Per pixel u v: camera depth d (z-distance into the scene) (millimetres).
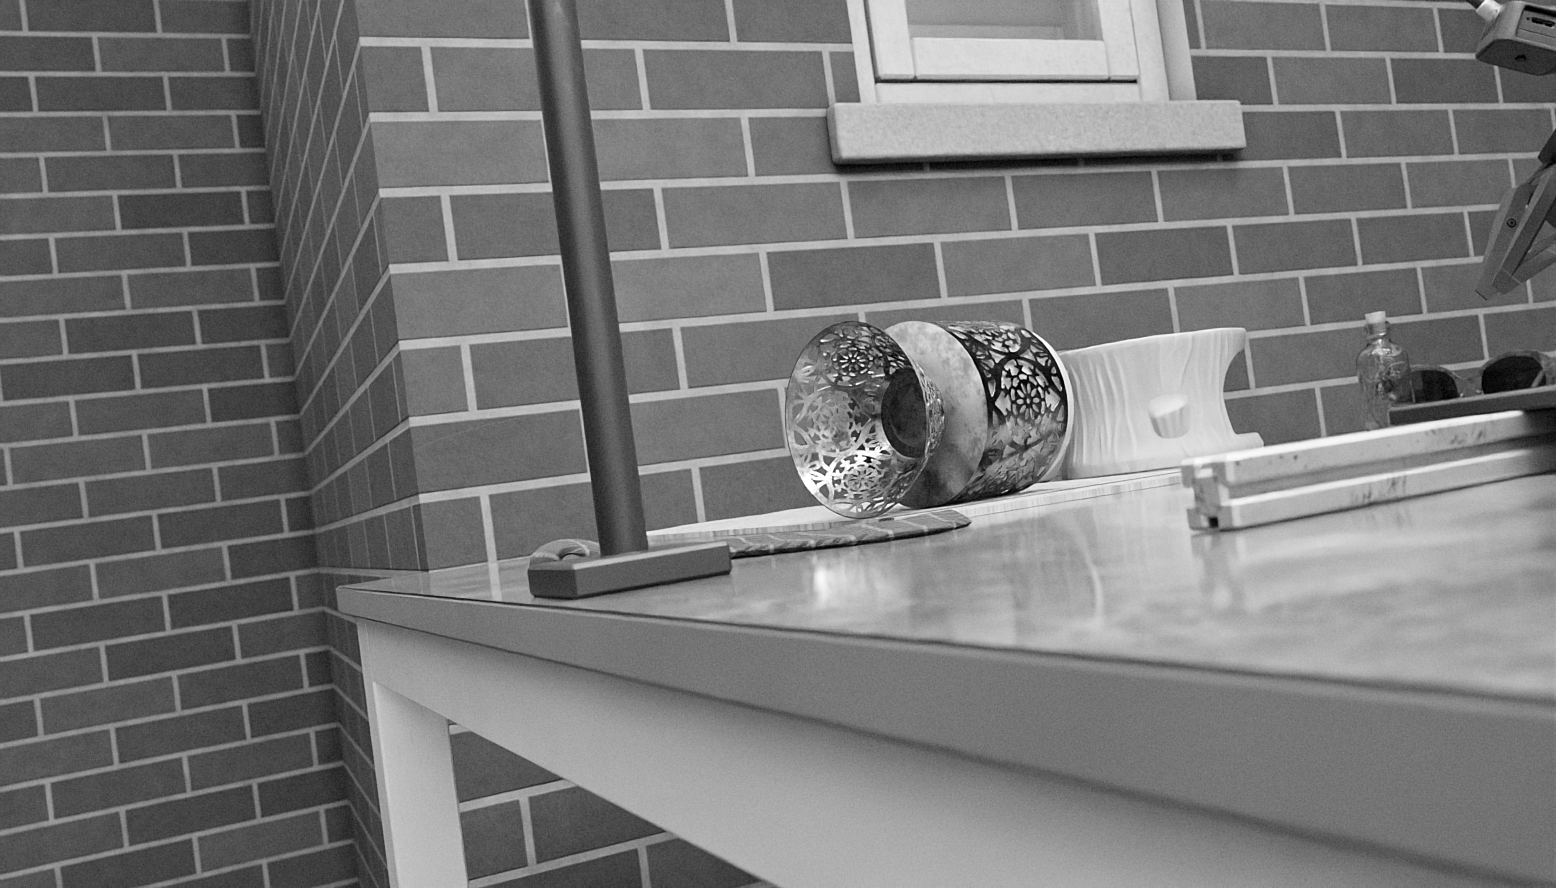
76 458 2398
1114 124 1619
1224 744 162
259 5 2305
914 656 226
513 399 1320
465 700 630
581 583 446
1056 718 192
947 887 245
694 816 363
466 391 1302
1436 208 1878
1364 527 313
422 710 927
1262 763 156
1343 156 1812
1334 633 172
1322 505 366
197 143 2521
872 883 272
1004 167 1582
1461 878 145
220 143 2538
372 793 2071
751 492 1417
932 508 739
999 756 206
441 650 671
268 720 2496
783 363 1444
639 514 481
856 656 246
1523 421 407
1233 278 1715
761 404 1429
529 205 1342
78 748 2365
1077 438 1087
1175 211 1684
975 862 235
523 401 1324
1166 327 1664
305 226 2006
